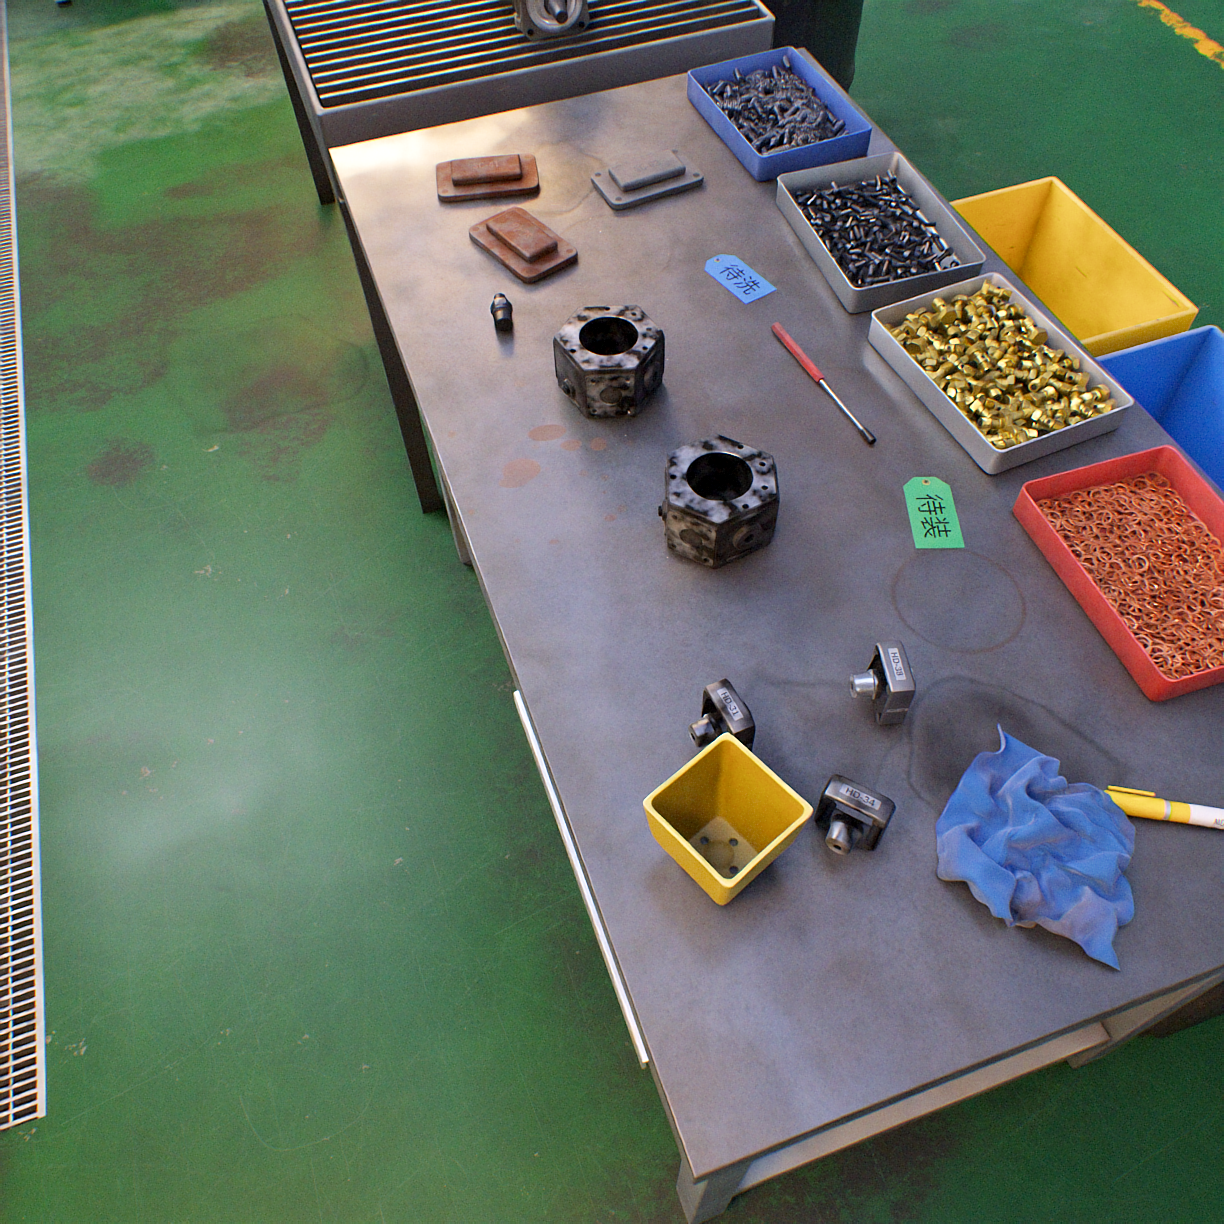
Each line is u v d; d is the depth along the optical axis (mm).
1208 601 917
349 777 1784
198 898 1668
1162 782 826
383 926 1632
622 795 833
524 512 1010
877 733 859
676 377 1115
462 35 1556
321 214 2742
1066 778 831
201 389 2363
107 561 2078
